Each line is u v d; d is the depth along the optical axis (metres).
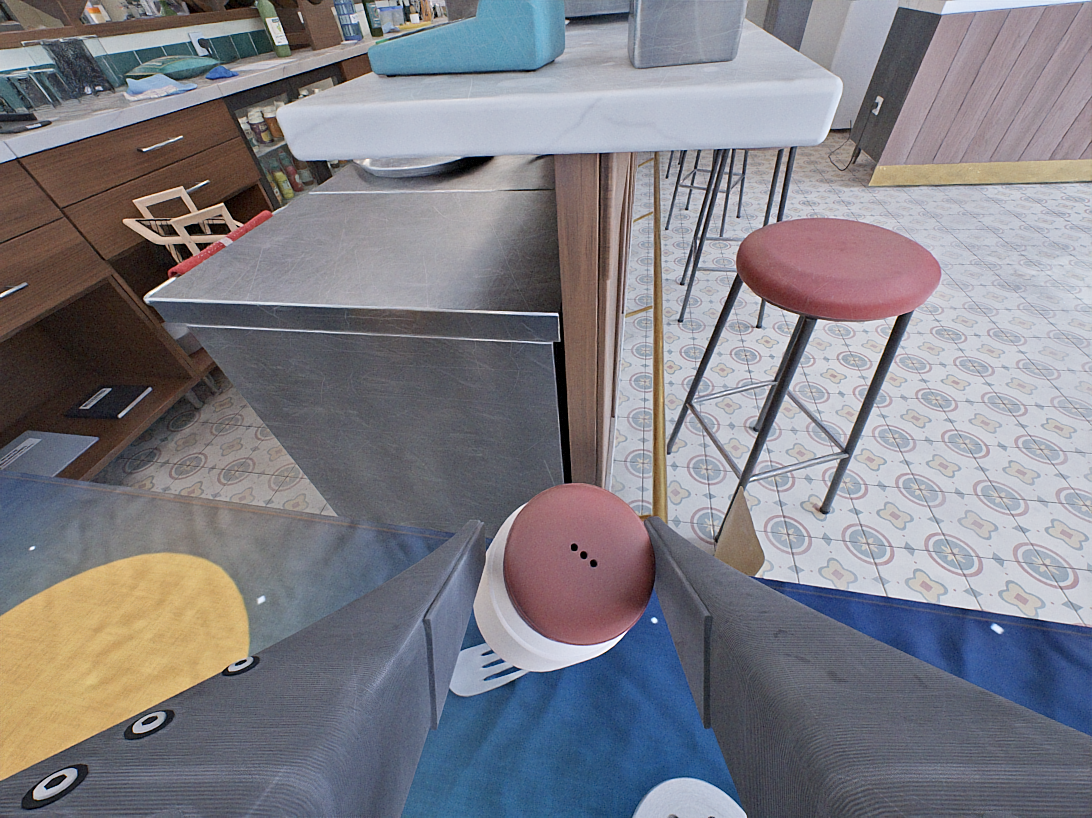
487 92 0.338
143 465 1.573
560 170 0.365
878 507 1.248
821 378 1.637
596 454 0.629
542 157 0.877
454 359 0.544
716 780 0.290
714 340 1.067
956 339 1.738
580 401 0.555
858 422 1.011
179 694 0.056
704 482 1.349
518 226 0.642
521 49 0.377
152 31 1.937
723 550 1.092
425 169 0.830
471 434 0.647
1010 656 0.327
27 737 0.337
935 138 2.616
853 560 1.146
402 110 0.336
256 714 0.051
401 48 0.405
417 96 0.347
